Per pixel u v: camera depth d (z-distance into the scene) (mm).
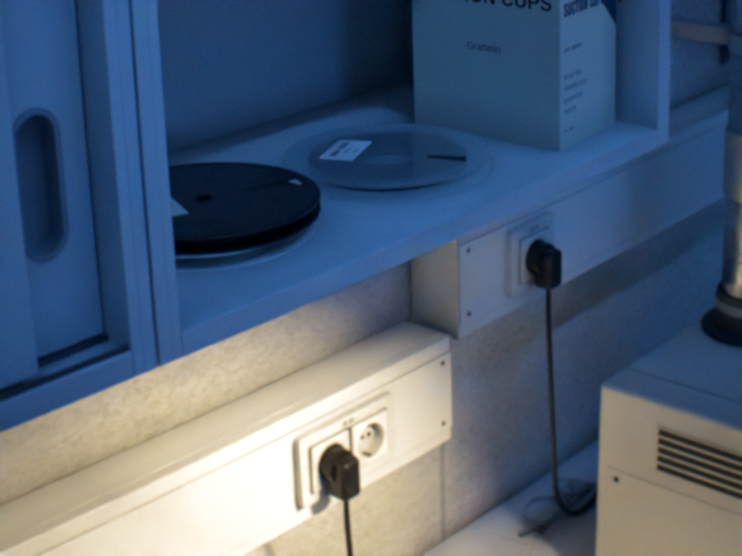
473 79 1276
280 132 1317
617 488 1520
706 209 2065
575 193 1668
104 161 844
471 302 1543
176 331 887
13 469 1208
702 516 1443
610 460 1521
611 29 1281
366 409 1421
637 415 1485
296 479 1367
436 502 1669
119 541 1210
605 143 1249
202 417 1356
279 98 1362
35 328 838
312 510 1396
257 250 1026
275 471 1346
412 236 1046
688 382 1504
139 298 861
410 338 1523
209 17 1285
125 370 859
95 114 842
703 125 1877
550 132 1234
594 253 1714
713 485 1427
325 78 1405
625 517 1518
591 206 1695
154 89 852
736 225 1582
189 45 1272
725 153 1586
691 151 1858
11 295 798
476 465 1719
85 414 1262
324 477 1376
